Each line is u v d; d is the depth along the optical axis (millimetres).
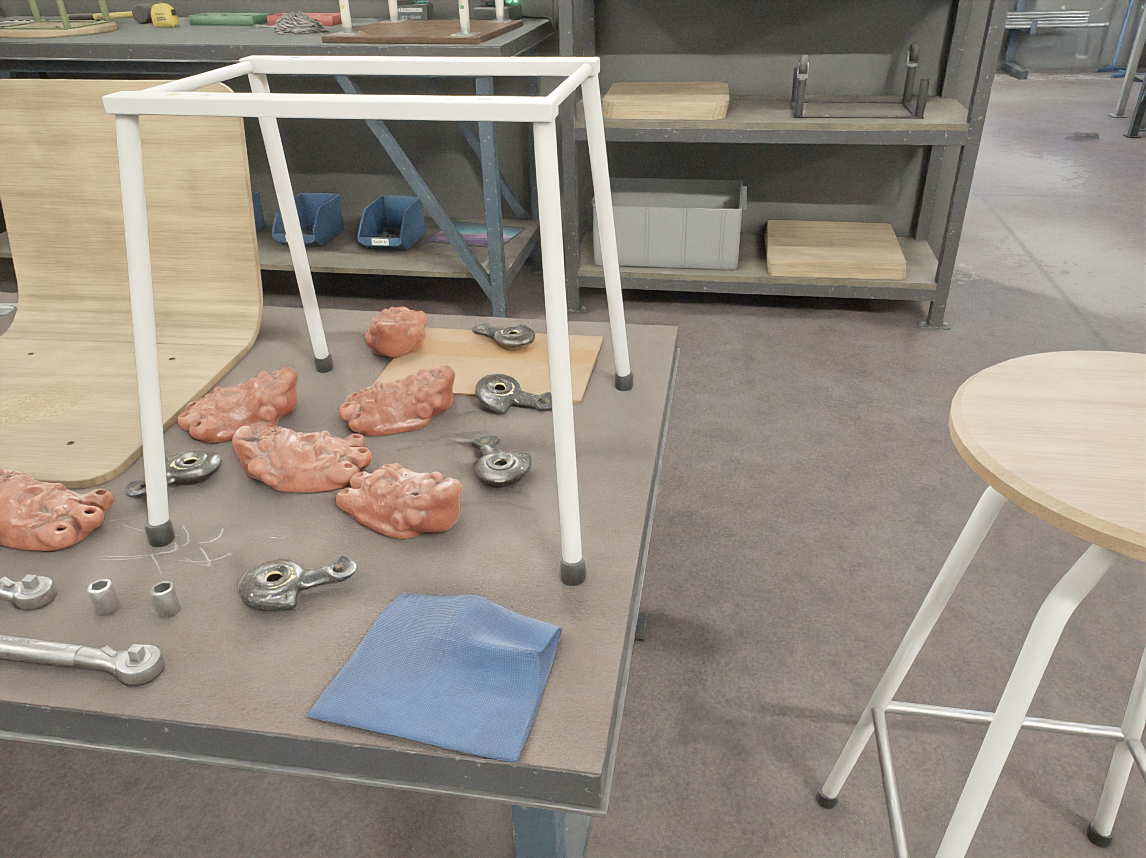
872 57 2835
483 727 694
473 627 768
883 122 2506
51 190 1346
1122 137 4971
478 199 3289
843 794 1308
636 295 3064
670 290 2845
